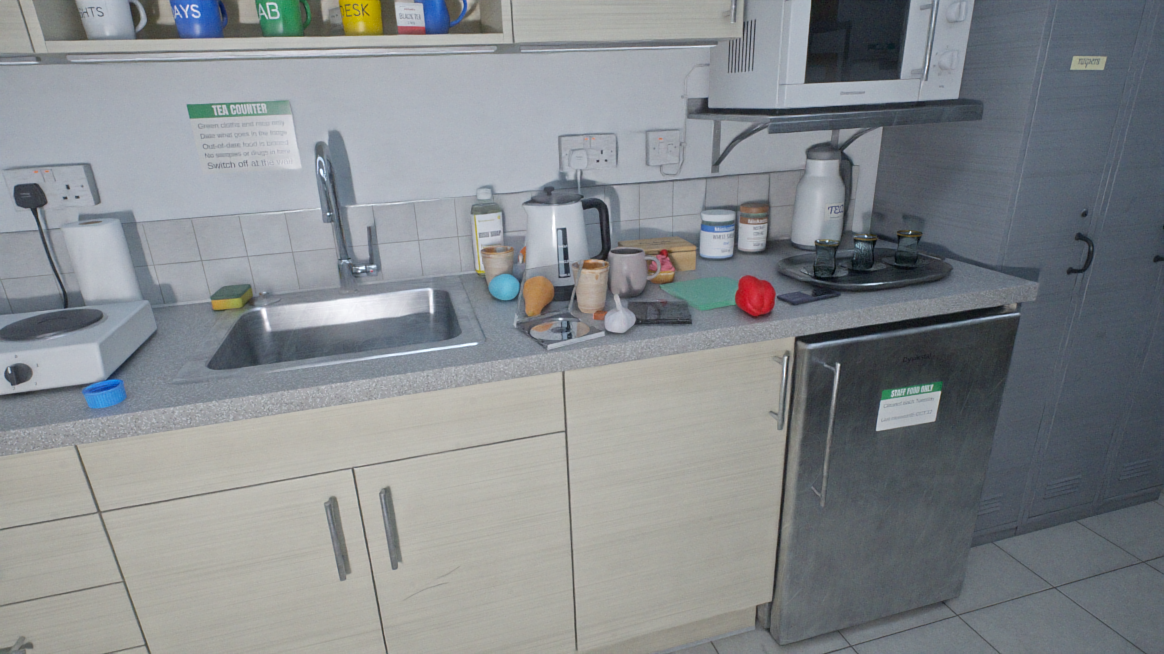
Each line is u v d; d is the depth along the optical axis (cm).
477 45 124.3
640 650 157.5
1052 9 136.7
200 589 113.5
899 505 150.1
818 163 167.5
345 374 107.2
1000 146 151.0
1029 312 164.5
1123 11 141.8
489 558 128.3
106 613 110.3
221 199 146.2
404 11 121.4
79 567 106.4
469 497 122.3
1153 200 163.2
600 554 135.7
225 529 111.1
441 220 159.9
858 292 137.8
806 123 135.4
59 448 99.4
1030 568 182.6
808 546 146.4
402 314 153.4
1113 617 165.2
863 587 156.4
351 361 112.5
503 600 132.7
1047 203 154.1
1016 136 146.8
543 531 129.7
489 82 153.5
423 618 128.7
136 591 110.5
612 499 131.8
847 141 176.9
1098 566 182.4
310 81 143.2
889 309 129.9
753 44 143.5
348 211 153.3
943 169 167.4
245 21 133.5
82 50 105.5
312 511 114.4
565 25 124.4
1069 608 168.5
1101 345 176.0
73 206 134.9
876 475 144.7
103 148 136.9
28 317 116.6
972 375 142.5
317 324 148.7
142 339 122.5
